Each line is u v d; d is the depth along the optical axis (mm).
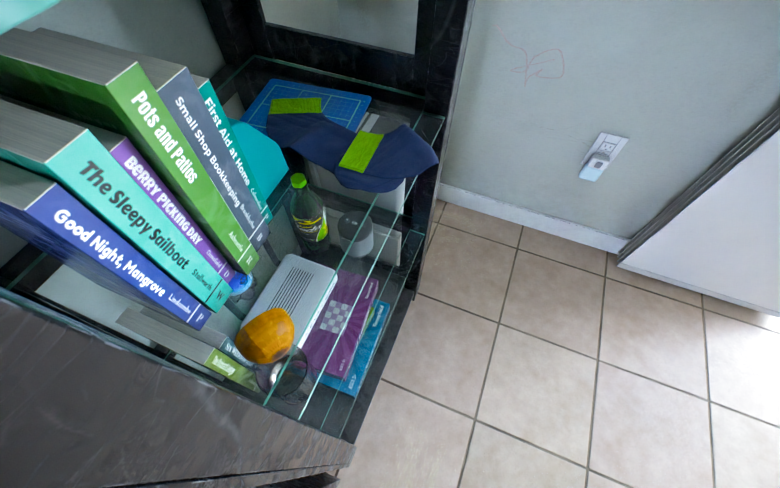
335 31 974
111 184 223
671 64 759
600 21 748
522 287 1199
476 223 1340
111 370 102
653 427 973
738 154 816
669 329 1117
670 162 931
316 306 381
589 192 1108
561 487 903
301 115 539
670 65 762
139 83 214
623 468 924
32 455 87
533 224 1305
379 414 997
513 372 1053
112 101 207
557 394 1020
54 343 83
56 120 203
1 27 61
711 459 934
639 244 1124
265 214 425
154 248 271
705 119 818
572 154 1025
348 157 488
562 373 1050
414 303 1172
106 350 98
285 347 326
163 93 239
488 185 1252
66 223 210
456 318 1143
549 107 940
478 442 958
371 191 462
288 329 327
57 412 90
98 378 98
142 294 291
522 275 1222
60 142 193
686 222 969
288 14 770
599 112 899
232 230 346
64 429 94
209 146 293
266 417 232
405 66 547
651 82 801
